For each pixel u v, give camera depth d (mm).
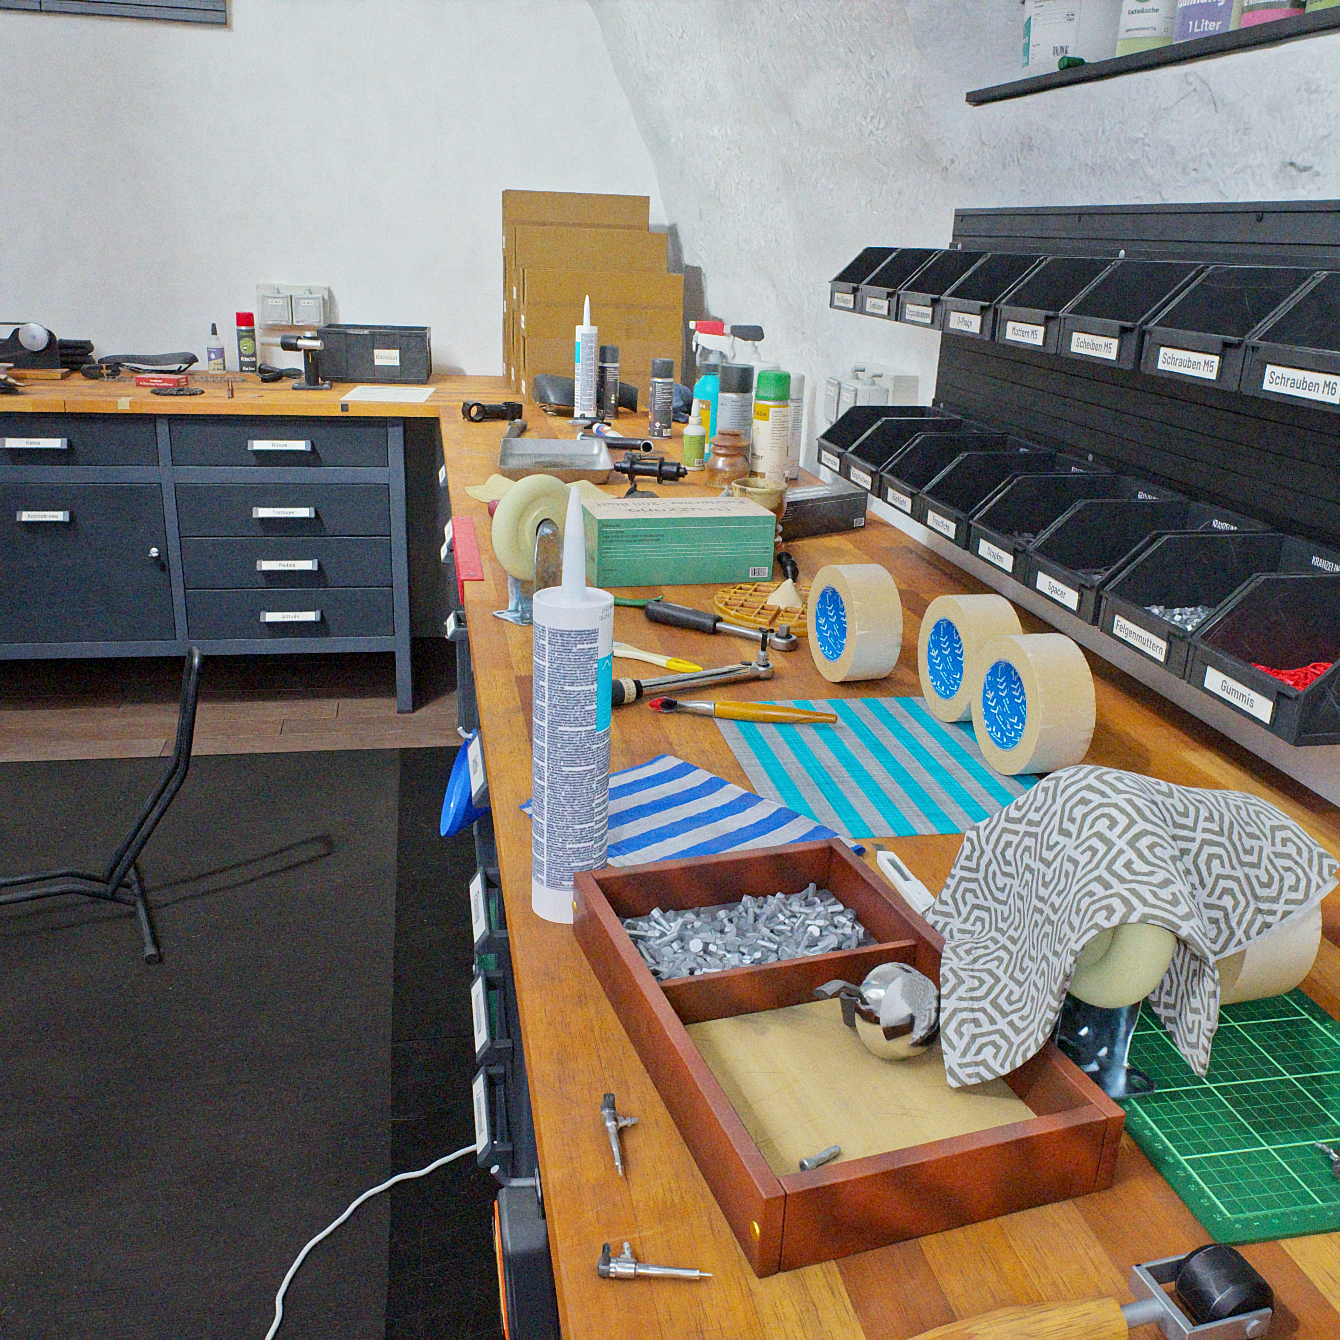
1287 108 1073
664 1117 649
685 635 1427
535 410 3124
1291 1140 647
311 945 2317
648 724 1165
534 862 825
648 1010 670
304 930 2364
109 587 3179
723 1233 575
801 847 844
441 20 3487
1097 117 1370
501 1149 1399
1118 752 1145
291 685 3609
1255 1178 619
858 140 1983
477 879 1421
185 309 3616
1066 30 1508
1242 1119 661
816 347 2614
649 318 3198
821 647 1314
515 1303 767
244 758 3101
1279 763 1126
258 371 3463
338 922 2396
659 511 1625
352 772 3048
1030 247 1516
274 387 3345
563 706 773
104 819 2762
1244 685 874
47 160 3426
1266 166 1115
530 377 3189
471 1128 1871
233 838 2702
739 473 2246
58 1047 2007
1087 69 1385
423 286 3711
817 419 2687
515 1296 765
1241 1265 526
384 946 2323
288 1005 2138
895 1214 566
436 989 2207
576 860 810
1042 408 1509
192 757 3095
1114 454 1356
